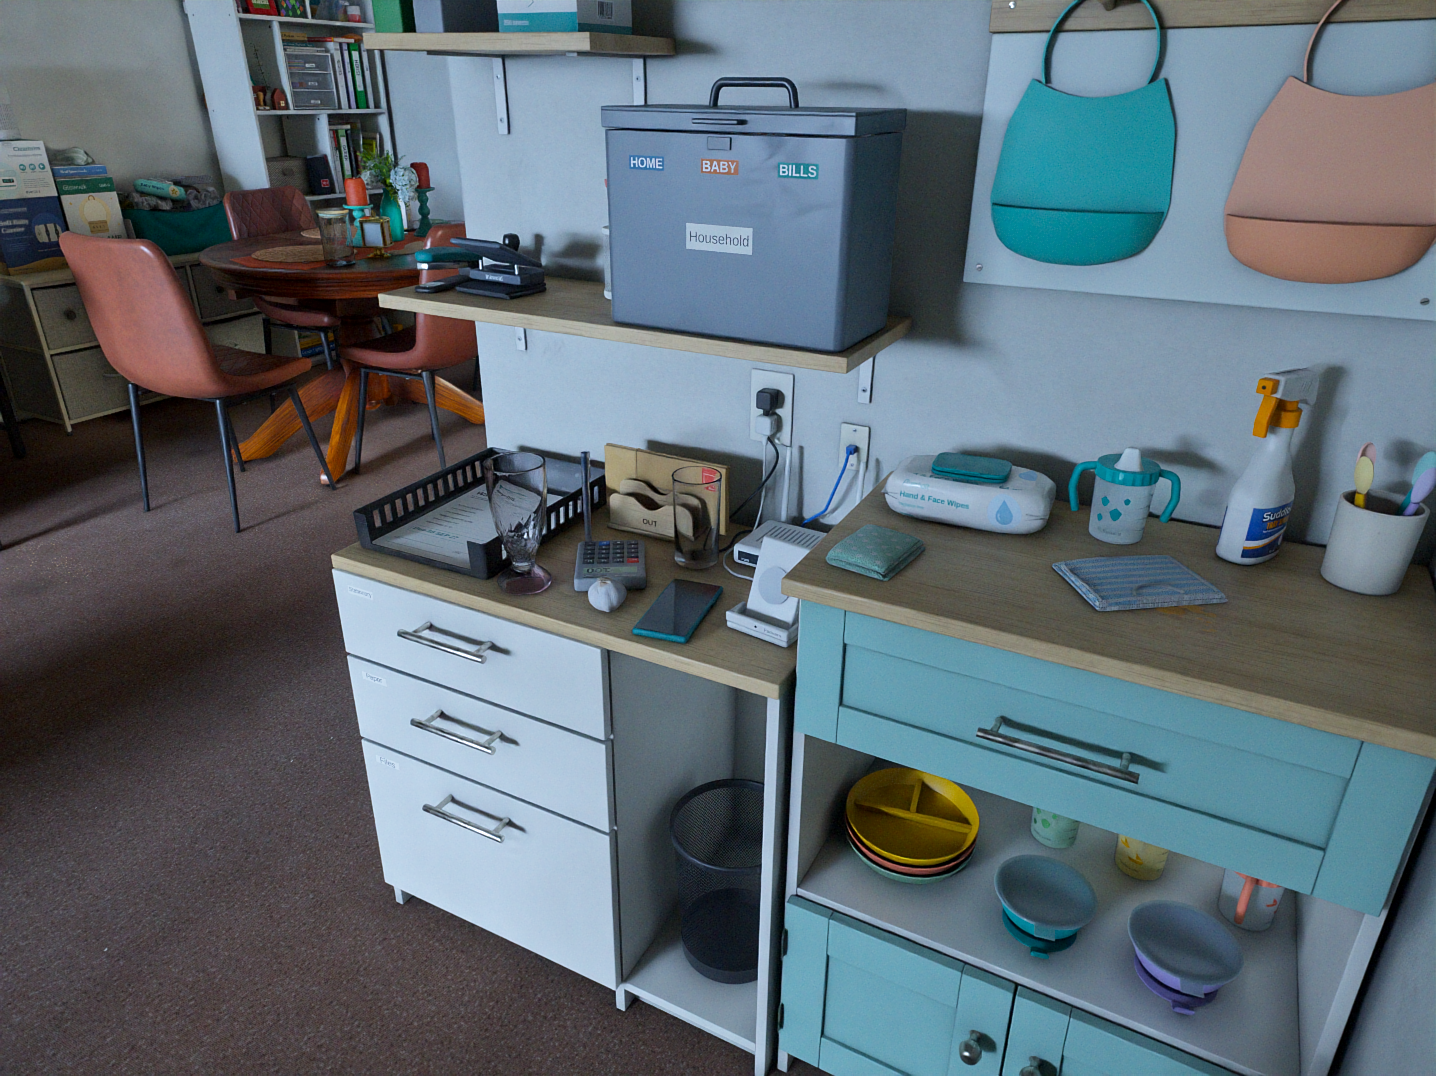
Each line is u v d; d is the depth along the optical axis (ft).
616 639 4.127
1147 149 3.677
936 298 4.318
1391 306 3.533
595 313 4.414
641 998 5.200
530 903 5.081
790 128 3.548
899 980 4.163
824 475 4.906
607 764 4.429
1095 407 4.174
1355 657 3.175
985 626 3.328
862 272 3.790
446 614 4.549
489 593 4.473
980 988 3.968
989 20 3.832
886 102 4.117
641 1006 5.173
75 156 13.089
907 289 4.363
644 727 4.671
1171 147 3.645
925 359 4.442
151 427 13.548
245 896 5.858
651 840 5.005
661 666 4.700
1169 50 3.559
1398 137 3.330
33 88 13.111
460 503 5.354
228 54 14.429
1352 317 3.640
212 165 15.433
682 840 5.368
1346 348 3.684
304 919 5.698
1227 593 3.560
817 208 3.606
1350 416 3.758
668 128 3.779
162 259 9.191
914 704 3.640
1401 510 3.556
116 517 10.808
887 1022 4.321
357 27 16.265
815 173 3.562
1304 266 3.500
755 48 4.291
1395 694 2.988
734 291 3.894
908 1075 4.368
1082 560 3.722
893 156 3.819
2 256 12.528
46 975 5.369
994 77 3.849
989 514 3.969
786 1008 4.567
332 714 7.508
